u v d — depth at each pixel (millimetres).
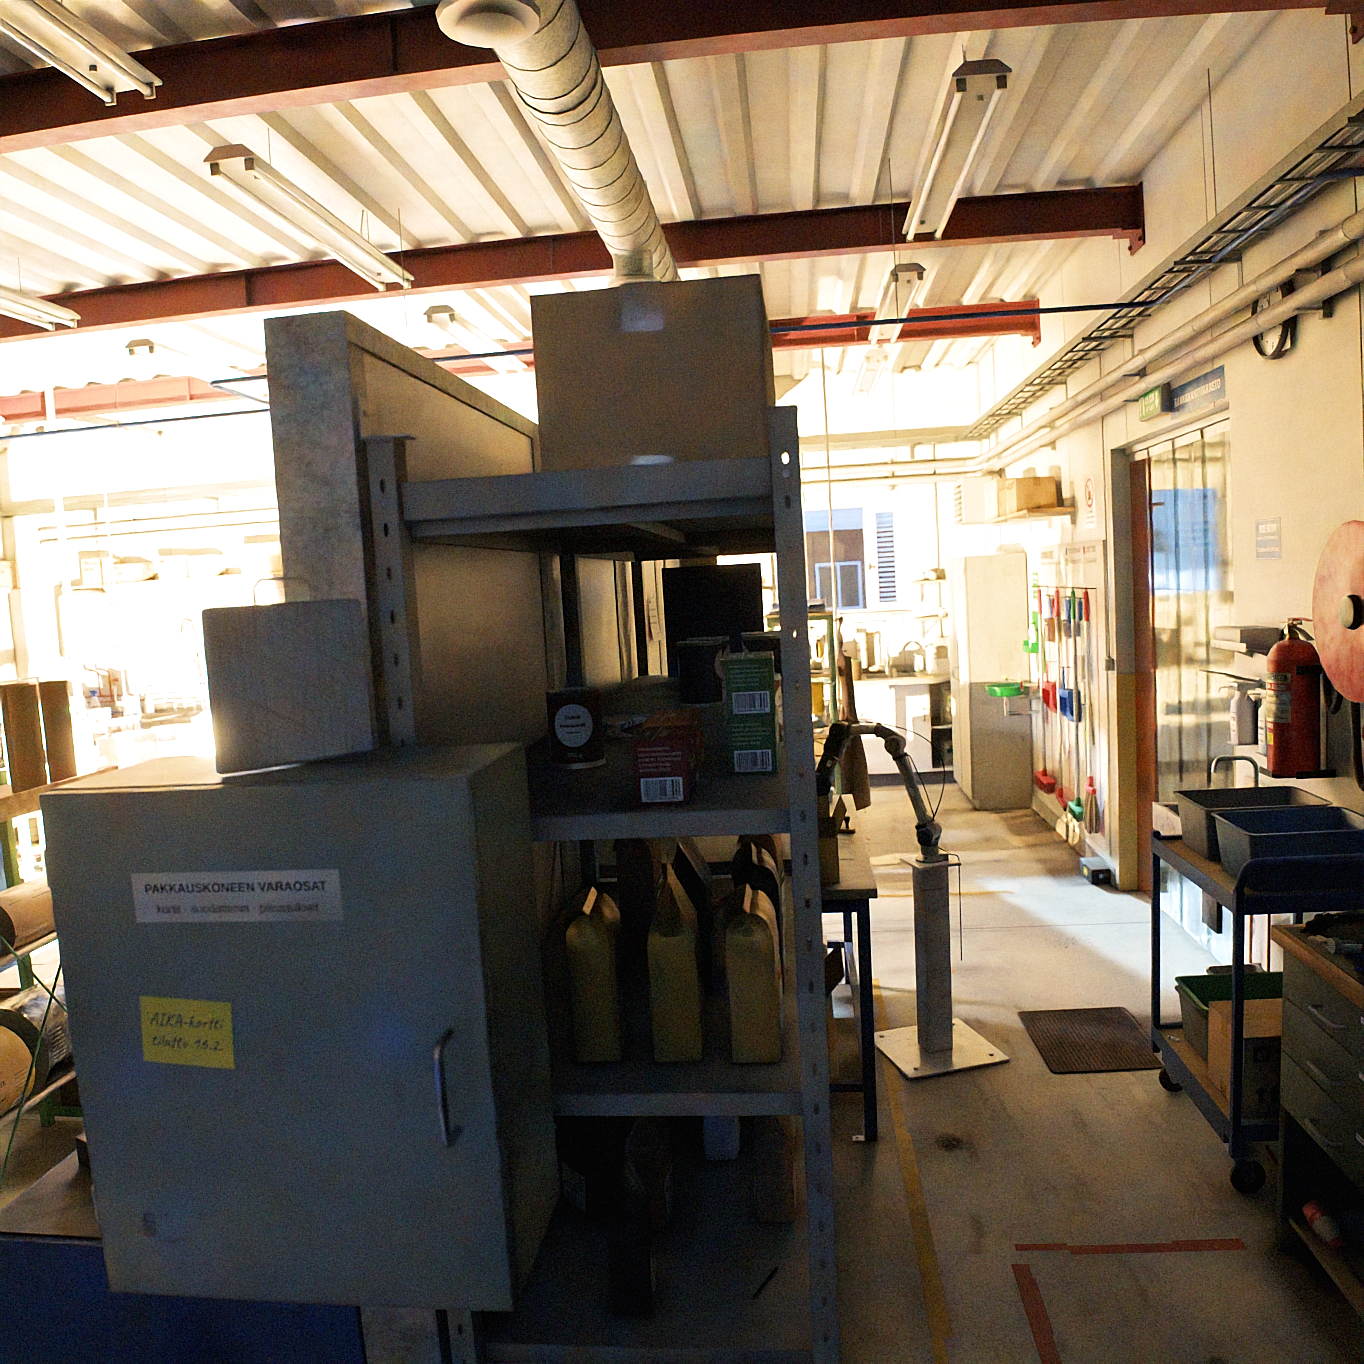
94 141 3837
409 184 4416
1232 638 3803
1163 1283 2610
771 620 6004
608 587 2879
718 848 2405
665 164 4387
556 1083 1348
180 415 9440
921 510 9456
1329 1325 2396
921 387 9351
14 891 3379
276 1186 1067
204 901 1043
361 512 1224
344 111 3718
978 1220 2948
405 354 1390
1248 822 3138
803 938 1224
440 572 1506
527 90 2614
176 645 10321
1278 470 3664
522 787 1200
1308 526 3468
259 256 5317
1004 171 4769
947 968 3989
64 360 7096
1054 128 4299
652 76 3594
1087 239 5776
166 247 5003
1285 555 3650
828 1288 1264
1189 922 5261
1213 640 3962
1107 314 4770
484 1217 1046
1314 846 2868
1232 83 3780
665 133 4076
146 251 4965
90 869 1053
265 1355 1356
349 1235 1064
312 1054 1047
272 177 3667
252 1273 1081
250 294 5422
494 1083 1038
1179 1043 3469
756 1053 1365
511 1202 1067
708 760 1624
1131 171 4818
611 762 1659
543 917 1994
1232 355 3986
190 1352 1368
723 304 1220
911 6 2952
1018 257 6152
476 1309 1057
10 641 10467
